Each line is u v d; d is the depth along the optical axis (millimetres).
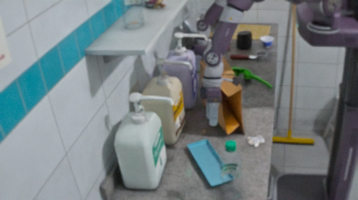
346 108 1664
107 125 1348
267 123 1633
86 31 1164
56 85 1019
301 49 2709
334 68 2715
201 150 1515
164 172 1433
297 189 2157
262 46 2327
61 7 1014
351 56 1585
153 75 1808
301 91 2885
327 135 2953
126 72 1493
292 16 2599
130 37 1204
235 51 2297
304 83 2843
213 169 1413
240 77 2010
